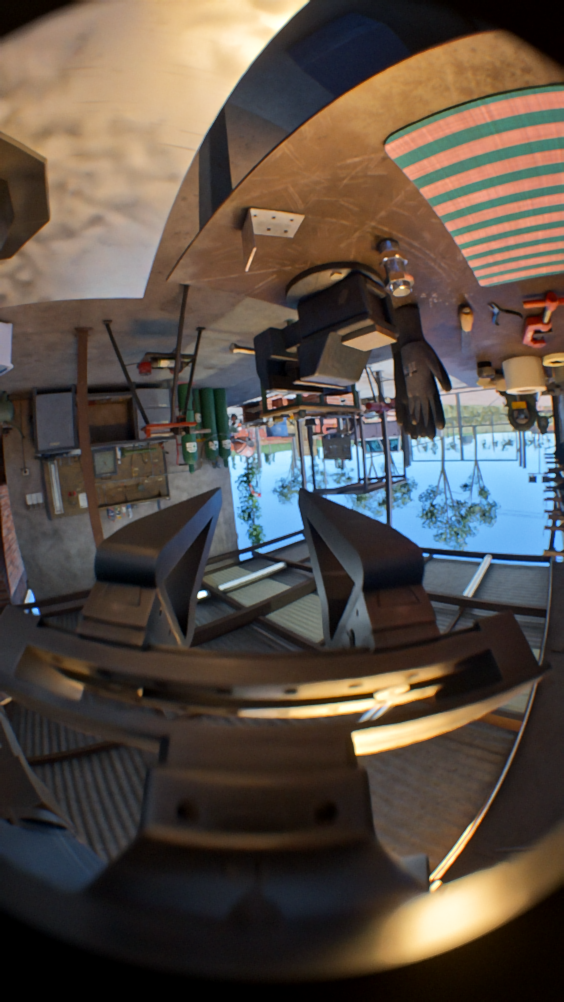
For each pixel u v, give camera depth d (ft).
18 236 0.559
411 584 0.230
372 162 0.450
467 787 2.072
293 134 0.377
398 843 1.516
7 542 11.797
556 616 1.914
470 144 0.264
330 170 0.506
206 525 0.413
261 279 1.164
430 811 1.927
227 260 0.984
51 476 11.182
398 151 0.380
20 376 7.727
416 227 0.721
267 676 0.172
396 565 0.229
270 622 9.045
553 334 1.375
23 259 0.714
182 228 3.381
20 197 0.397
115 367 9.548
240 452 29.660
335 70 0.461
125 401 12.798
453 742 3.206
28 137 0.208
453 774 2.474
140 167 0.496
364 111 0.270
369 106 0.250
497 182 0.359
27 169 0.308
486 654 0.168
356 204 0.650
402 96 0.191
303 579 13.622
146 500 13.563
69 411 10.202
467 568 10.595
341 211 0.694
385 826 1.932
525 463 15.665
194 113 0.330
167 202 0.691
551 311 0.962
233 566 16.894
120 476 13.279
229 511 17.142
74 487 11.922
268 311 6.936
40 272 0.846
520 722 2.554
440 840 1.256
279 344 1.509
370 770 3.286
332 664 0.179
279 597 10.121
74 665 0.176
